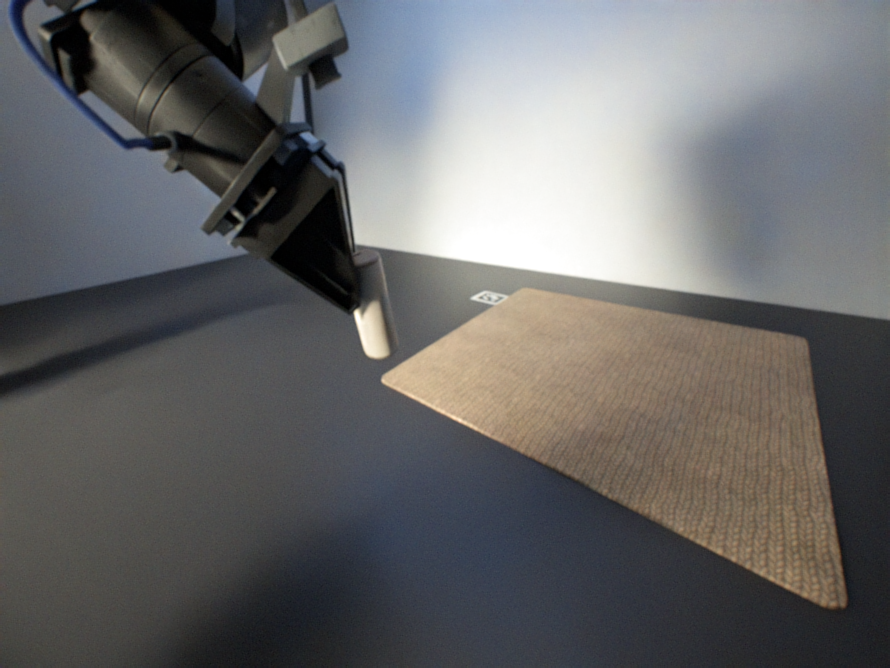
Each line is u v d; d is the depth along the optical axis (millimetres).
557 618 224
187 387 473
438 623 223
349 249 224
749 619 222
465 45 846
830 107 537
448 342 541
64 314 755
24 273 847
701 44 602
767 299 624
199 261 1108
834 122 538
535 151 799
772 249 606
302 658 212
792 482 302
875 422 364
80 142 868
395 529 277
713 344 502
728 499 289
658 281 712
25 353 596
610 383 429
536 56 756
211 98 195
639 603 230
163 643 223
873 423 363
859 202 541
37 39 793
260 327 638
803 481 302
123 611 240
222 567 260
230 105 199
